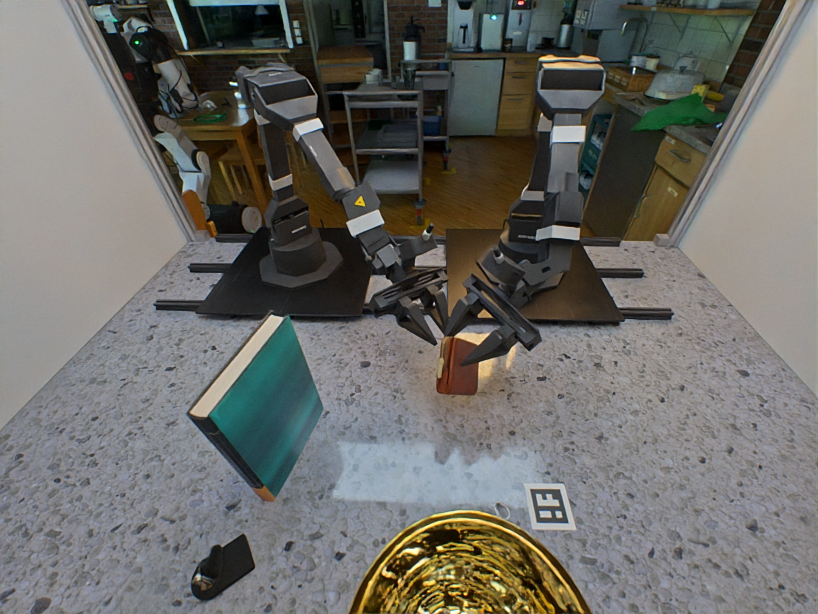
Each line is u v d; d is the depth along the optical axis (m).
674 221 0.964
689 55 2.207
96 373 0.687
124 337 0.759
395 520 0.487
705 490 0.509
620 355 0.701
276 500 0.509
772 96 0.714
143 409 0.625
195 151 2.327
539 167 0.706
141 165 0.880
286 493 0.516
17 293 0.620
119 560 0.456
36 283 0.650
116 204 0.813
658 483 0.518
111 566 0.451
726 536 0.465
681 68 1.978
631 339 0.733
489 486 0.519
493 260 0.455
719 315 0.782
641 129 1.878
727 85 2.151
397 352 0.716
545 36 4.213
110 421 0.608
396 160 3.163
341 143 3.566
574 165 0.536
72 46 0.705
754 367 0.673
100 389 0.658
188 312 0.817
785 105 0.686
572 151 0.537
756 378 0.654
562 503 0.500
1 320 0.597
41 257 0.657
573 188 0.531
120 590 0.432
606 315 0.751
